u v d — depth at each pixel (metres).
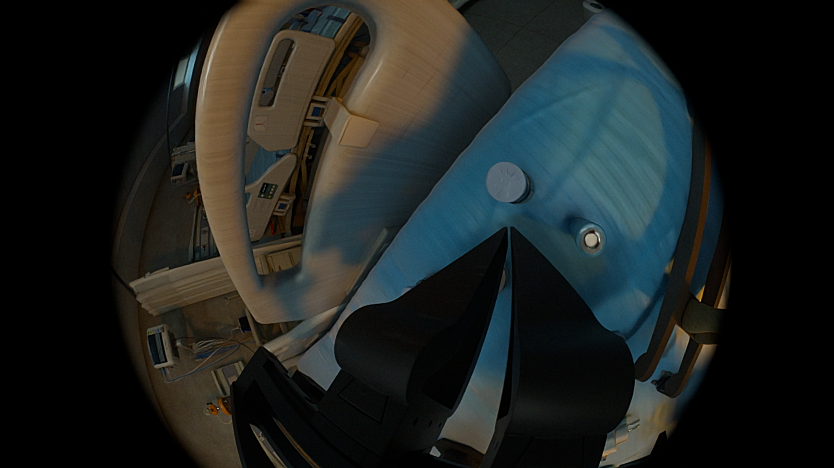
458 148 0.238
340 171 0.165
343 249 0.296
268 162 1.005
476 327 0.063
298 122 0.740
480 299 0.052
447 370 0.059
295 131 0.775
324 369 0.719
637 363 0.058
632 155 0.070
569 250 0.129
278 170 0.906
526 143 0.133
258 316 0.281
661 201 0.059
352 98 0.116
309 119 0.838
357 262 0.374
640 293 0.084
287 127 0.719
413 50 0.087
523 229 0.154
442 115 0.168
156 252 0.533
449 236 0.209
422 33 0.074
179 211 0.867
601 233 0.067
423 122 0.166
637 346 0.082
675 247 0.053
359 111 0.122
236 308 1.039
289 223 1.504
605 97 0.067
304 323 0.608
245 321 0.948
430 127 0.177
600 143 0.088
